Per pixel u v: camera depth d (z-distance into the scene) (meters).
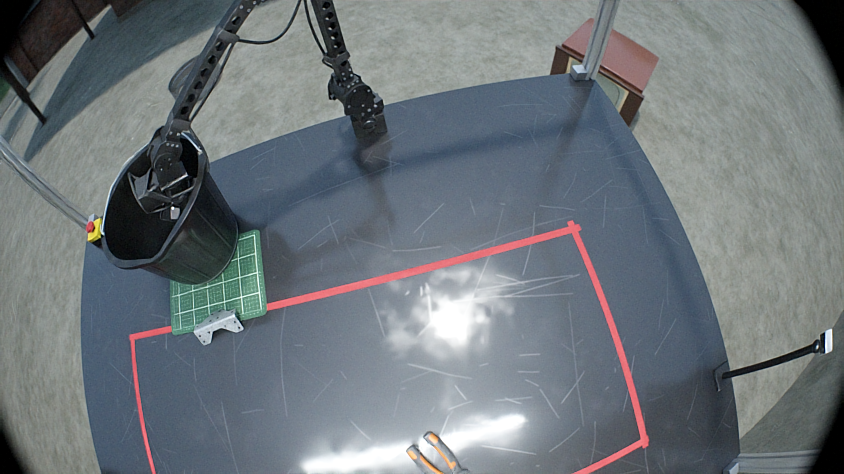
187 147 0.708
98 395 0.717
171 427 0.690
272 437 0.684
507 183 0.874
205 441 0.679
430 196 0.875
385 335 0.759
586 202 0.841
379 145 0.943
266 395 0.722
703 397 0.624
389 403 0.705
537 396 0.686
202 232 0.681
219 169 0.967
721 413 0.595
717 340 0.671
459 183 0.883
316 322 0.779
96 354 0.769
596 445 0.628
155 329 0.793
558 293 0.764
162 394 0.724
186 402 0.717
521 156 0.901
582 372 0.694
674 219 0.805
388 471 0.648
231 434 0.687
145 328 0.795
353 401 0.710
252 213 0.897
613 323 0.726
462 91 1.000
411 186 0.889
